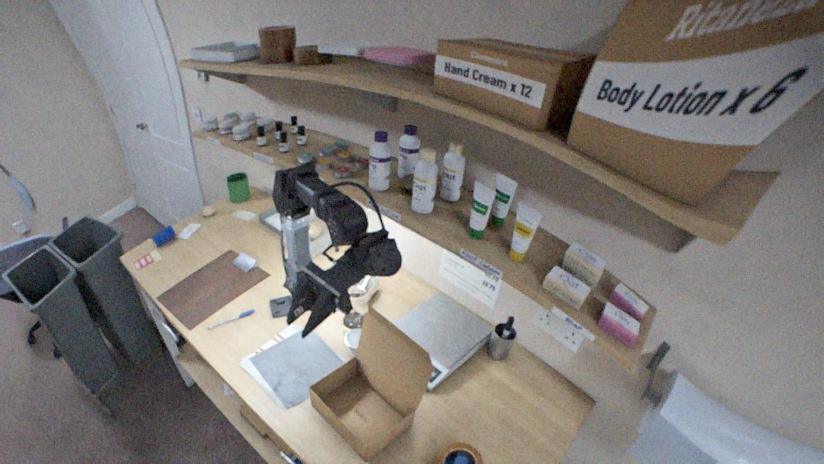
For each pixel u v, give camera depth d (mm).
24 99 2165
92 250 1837
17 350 2291
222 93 1367
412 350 861
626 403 947
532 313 1052
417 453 956
